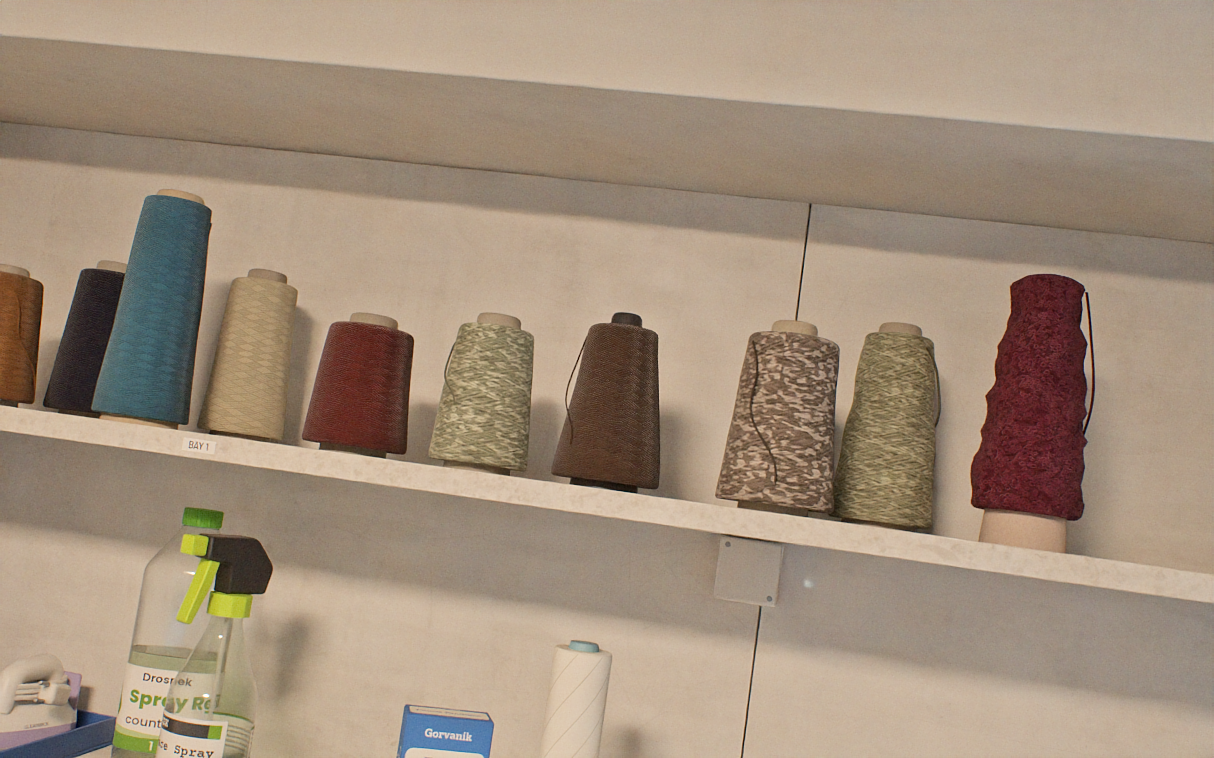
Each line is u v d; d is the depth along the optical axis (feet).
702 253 4.172
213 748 3.350
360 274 4.330
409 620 4.146
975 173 3.579
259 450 3.305
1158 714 3.789
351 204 4.368
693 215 4.193
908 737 3.880
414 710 3.298
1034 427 3.163
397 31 3.401
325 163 4.402
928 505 3.590
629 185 4.238
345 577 4.196
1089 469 3.910
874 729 3.897
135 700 3.760
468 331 3.433
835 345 3.340
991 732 3.848
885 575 3.953
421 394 4.243
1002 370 3.268
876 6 3.225
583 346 3.449
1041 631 3.867
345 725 4.130
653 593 4.047
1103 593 3.856
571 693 3.200
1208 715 3.769
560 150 3.944
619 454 3.278
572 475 3.293
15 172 4.567
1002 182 3.628
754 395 3.297
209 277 4.406
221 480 4.301
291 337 4.021
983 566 3.012
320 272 4.351
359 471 3.260
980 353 4.003
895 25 3.211
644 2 3.314
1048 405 3.155
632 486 3.358
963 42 3.181
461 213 4.308
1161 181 3.417
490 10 3.372
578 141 3.818
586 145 3.848
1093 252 3.995
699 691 3.986
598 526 4.100
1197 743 3.763
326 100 3.762
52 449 4.403
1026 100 3.139
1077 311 3.239
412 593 4.157
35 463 4.405
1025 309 3.268
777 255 4.136
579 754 3.186
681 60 3.278
